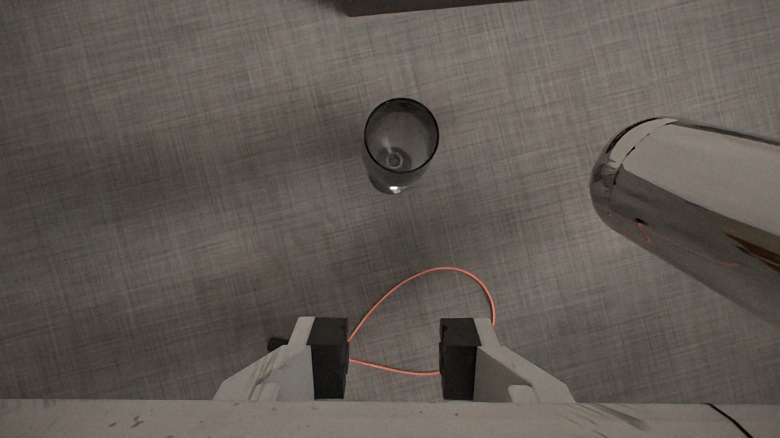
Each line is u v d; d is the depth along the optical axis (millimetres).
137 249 508
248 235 512
